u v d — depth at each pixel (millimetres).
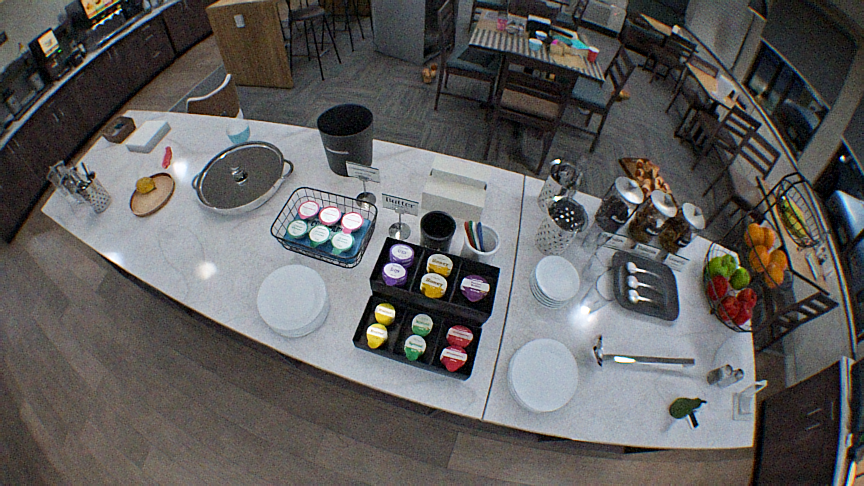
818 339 748
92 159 1204
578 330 703
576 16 3985
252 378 1479
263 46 2556
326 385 1462
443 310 674
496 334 717
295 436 1324
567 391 592
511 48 1774
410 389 660
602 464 1125
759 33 1388
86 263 1889
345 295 789
